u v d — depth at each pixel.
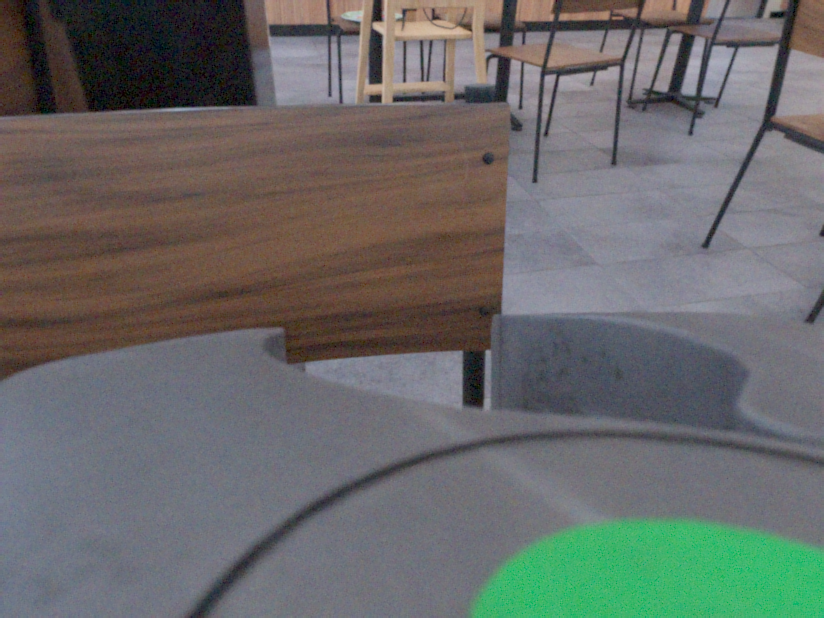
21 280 0.390
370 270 0.449
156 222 0.401
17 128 0.357
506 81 3.202
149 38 0.655
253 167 0.403
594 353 0.077
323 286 0.448
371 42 2.943
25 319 0.399
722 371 0.053
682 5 5.879
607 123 3.241
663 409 0.065
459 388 1.399
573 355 0.081
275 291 0.442
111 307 0.415
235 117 0.388
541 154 2.800
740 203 2.354
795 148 2.932
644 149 2.886
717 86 3.993
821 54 1.553
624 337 0.071
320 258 0.439
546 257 1.951
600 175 2.585
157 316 0.427
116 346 0.426
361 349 0.475
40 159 0.367
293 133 0.399
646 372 0.068
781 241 2.081
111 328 0.420
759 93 3.846
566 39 5.430
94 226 0.391
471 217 0.441
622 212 2.263
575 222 2.180
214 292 0.431
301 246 0.432
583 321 0.078
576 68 2.379
